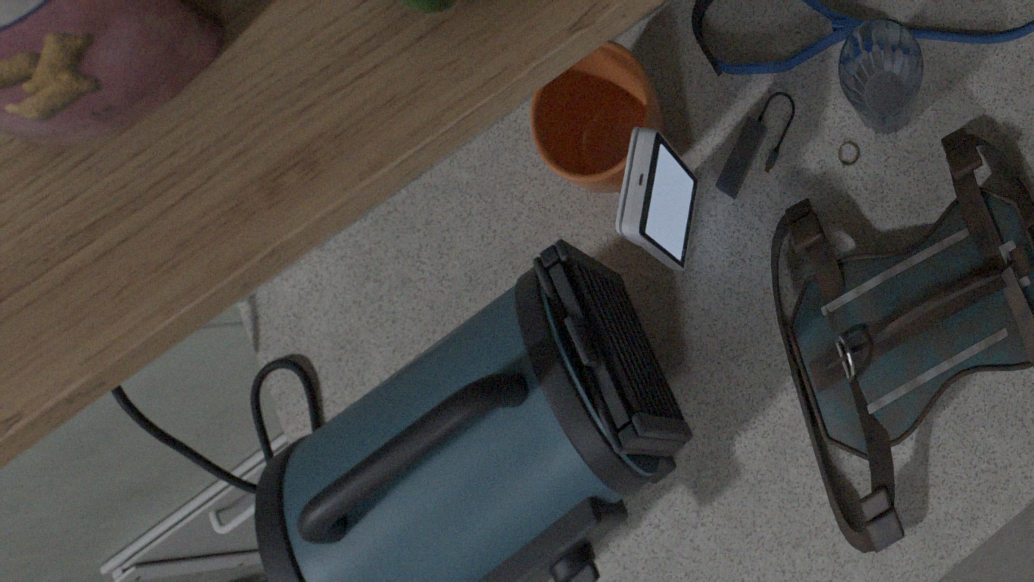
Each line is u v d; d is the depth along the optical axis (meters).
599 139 1.012
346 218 0.541
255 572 1.657
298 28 0.546
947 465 0.952
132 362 0.519
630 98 1.018
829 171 1.013
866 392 0.915
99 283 0.516
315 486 0.758
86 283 0.516
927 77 1.034
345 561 0.744
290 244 0.527
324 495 0.698
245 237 0.521
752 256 0.995
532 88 0.557
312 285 0.990
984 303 0.934
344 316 0.984
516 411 0.764
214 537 1.387
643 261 0.994
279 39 0.545
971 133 1.022
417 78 0.540
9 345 0.510
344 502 0.698
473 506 0.760
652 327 0.980
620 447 0.772
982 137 1.021
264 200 0.526
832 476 0.950
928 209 1.005
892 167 1.014
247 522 1.419
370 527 0.747
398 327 0.981
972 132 1.022
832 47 1.042
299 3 0.549
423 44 0.544
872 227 1.001
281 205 0.525
